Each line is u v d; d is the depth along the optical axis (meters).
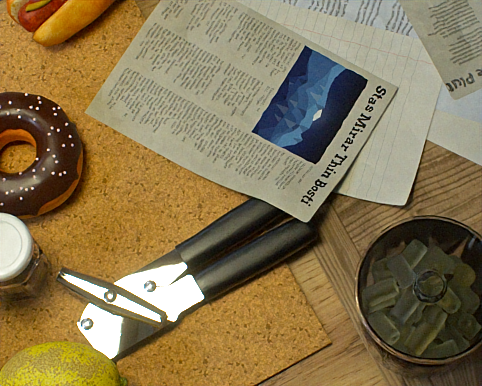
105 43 1.145
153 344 1.069
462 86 1.133
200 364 1.064
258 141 1.119
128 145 1.118
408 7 1.155
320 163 1.110
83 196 1.105
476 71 1.137
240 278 1.070
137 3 1.160
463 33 1.147
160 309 1.056
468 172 1.113
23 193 1.065
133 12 1.154
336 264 1.090
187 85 1.133
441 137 1.121
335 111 1.128
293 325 1.073
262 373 1.062
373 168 1.113
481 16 1.152
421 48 1.144
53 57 1.142
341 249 1.094
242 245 1.092
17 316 1.076
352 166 1.114
